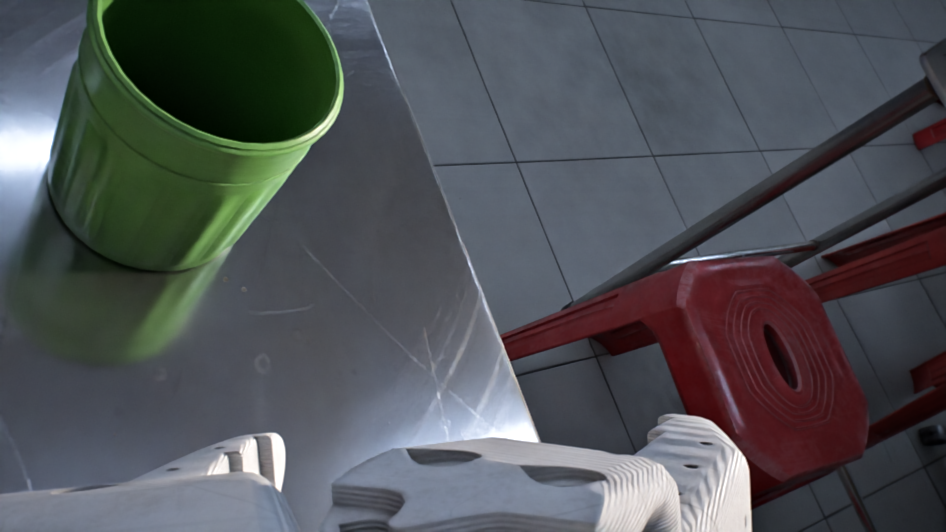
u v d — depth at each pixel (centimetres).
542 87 177.6
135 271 34.4
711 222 125.1
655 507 6.4
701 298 102.0
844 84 254.7
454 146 155.9
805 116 233.4
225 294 36.0
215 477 6.6
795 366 106.4
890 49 284.4
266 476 13.1
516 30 181.2
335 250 39.9
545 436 137.9
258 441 13.0
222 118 37.2
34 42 36.5
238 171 28.8
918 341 212.9
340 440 35.9
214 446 12.4
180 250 33.3
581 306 116.5
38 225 33.2
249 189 30.4
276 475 13.2
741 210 121.3
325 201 40.9
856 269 172.8
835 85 251.3
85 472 30.3
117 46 32.4
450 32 169.3
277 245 38.4
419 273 42.0
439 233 43.9
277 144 28.2
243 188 30.1
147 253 33.0
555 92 179.2
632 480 6.2
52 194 33.5
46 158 34.5
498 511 5.4
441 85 161.2
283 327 36.8
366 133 44.2
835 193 223.7
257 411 34.5
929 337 216.6
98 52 26.4
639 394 153.6
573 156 173.2
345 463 35.6
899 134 259.6
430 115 156.0
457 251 44.0
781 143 220.3
